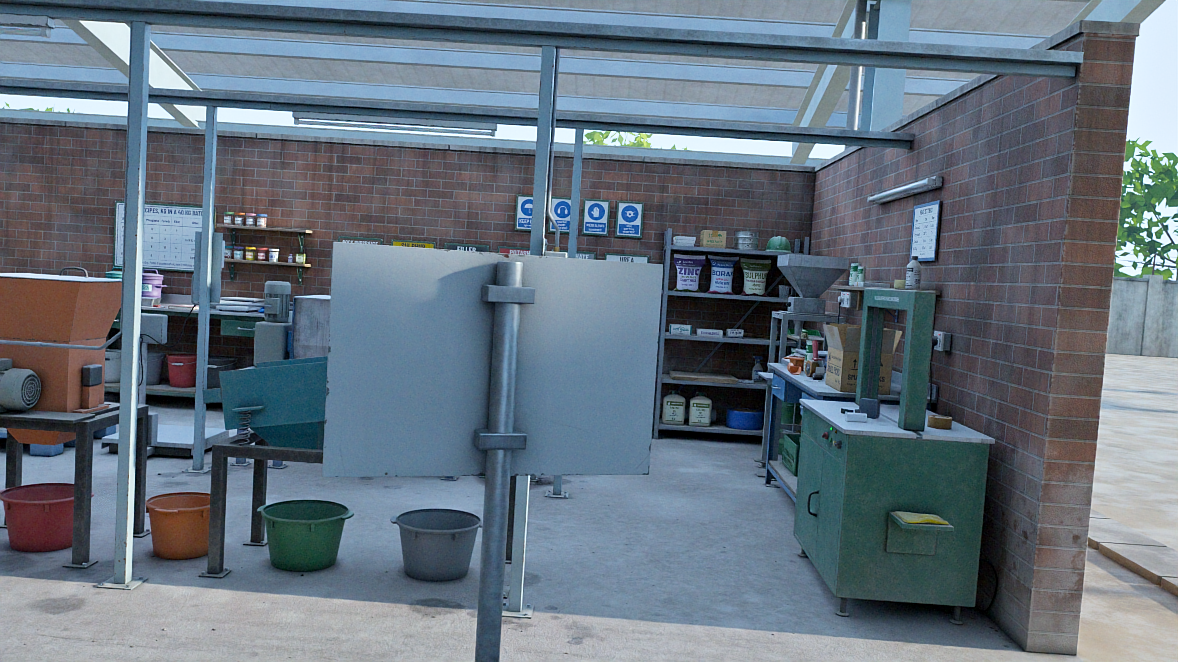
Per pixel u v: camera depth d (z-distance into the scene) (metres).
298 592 3.932
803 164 13.939
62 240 8.728
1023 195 4.084
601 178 8.575
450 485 6.016
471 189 8.609
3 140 8.687
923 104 13.424
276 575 4.123
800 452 4.941
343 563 4.343
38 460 5.982
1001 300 4.244
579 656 3.459
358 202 8.641
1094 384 3.713
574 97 13.978
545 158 3.738
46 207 8.714
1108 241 3.679
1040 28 11.193
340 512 4.428
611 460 1.262
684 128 5.762
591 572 4.442
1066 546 3.753
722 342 8.632
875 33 9.265
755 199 8.553
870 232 6.537
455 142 14.249
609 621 3.828
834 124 13.878
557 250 3.813
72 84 5.787
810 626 3.917
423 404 1.177
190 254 8.692
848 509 3.997
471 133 5.809
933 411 5.037
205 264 5.882
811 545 4.543
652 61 12.667
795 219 8.554
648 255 8.606
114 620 3.518
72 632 3.386
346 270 1.136
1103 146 3.659
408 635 3.553
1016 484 3.967
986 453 3.969
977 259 4.559
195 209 8.667
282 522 4.127
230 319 8.107
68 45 13.416
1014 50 3.621
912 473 3.982
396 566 4.349
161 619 3.555
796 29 11.456
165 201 8.684
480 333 1.193
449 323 1.180
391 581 4.140
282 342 6.312
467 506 5.517
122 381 3.832
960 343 4.710
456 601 3.945
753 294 8.305
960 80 12.620
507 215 8.615
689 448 7.887
